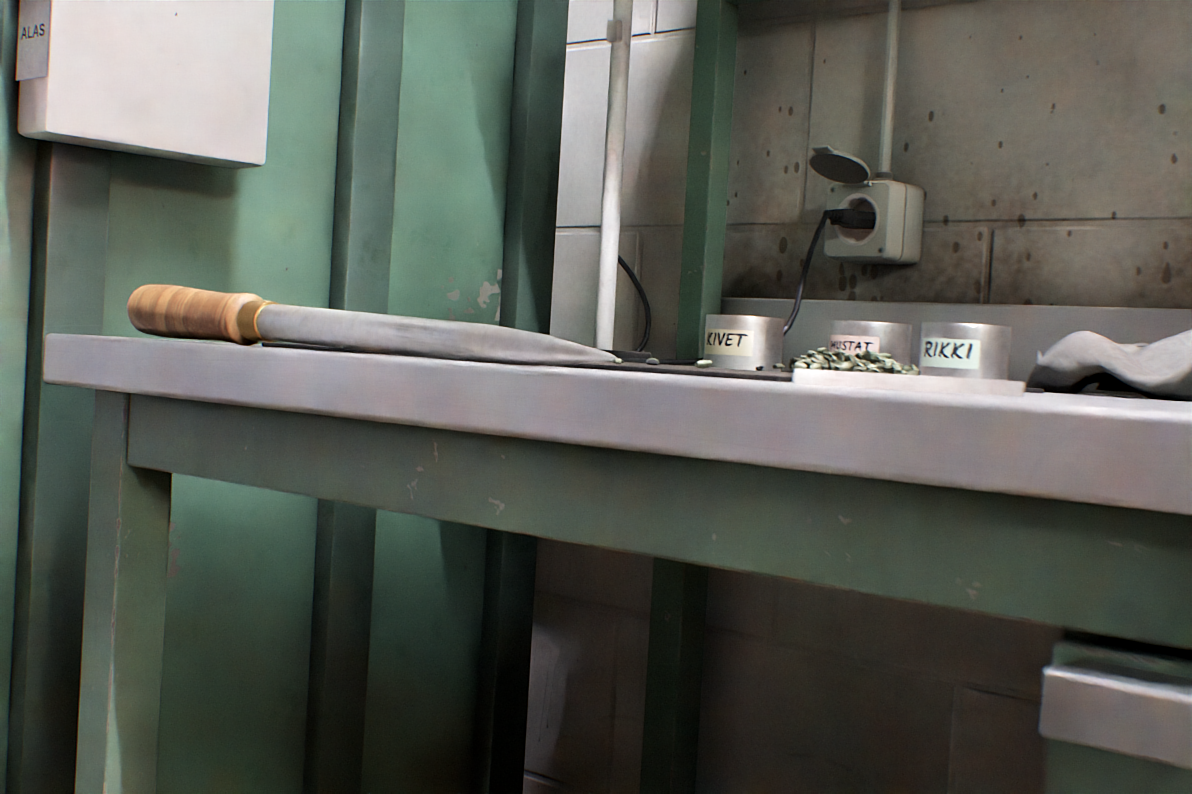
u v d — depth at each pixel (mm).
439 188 1456
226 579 1308
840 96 1449
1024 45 1324
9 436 1157
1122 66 1265
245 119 1211
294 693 1368
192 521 1279
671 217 1584
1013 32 1331
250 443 930
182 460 978
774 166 1498
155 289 1009
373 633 1431
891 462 599
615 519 731
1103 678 539
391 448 842
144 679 1044
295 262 1340
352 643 1381
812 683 1457
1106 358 1001
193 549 1282
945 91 1374
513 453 778
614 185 1403
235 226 1292
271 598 1343
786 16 1492
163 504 1047
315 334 896
